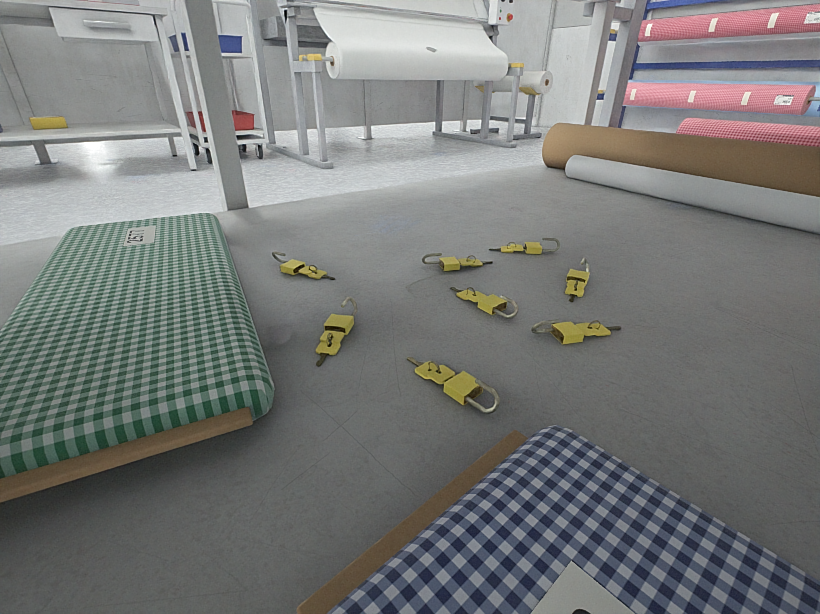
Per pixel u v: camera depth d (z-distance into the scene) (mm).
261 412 360
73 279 510
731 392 413
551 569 214
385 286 615
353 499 304
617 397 405
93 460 297
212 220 732
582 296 593
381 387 415
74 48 2660
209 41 814
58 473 287
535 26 4753
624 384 423
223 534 280
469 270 670
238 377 350
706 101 3404
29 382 339
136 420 314
